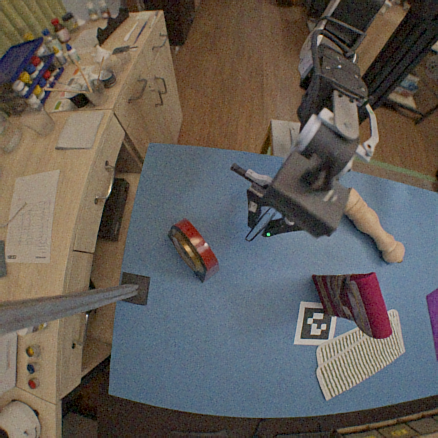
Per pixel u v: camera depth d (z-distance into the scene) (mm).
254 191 300
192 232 317
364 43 928
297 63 1568
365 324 241
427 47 250
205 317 397
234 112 1411
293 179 163
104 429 450
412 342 367
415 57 283
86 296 218
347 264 419
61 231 420
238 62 1552
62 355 373
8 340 321
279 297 405
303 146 195
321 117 174
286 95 1461
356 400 341
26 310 126
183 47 1610
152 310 399
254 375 366
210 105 1427
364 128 1405
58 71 535
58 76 535
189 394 356
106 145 513
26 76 423
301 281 413
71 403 850
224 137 1358
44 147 475
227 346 382
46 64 469
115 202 771
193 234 316
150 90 722
